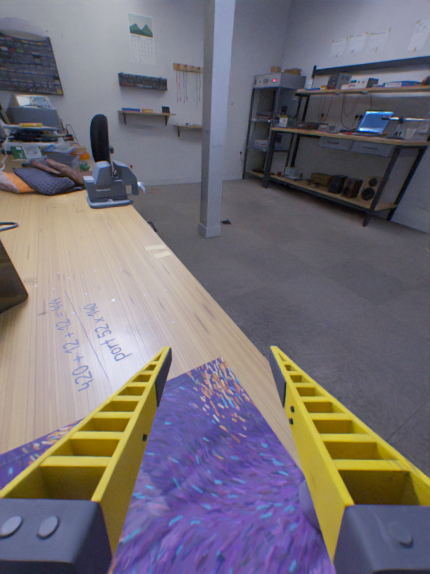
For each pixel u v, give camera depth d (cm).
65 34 255.3
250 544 15.6
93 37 266.3
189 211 291.2
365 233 262.7
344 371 115.8
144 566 14.6
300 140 385.7
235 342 29.5
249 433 21.0
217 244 221.5
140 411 9.8
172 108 339.6
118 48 280.7
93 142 205.5
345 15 289.9
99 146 185.5
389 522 5.9
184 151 378.7
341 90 284.5
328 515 7.3
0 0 224.9
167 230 241.5
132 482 8.8
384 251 227.9
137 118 325.7
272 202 340.3
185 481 18.0
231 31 154.9
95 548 6.2
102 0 255.3
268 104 405.2
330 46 312.8
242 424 21.6
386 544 5.5
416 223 280.7
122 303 34.3
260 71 371.0
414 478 7.1
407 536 5.6
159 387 12.5
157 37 292.2
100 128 180.0
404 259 216.4
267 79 345.8
